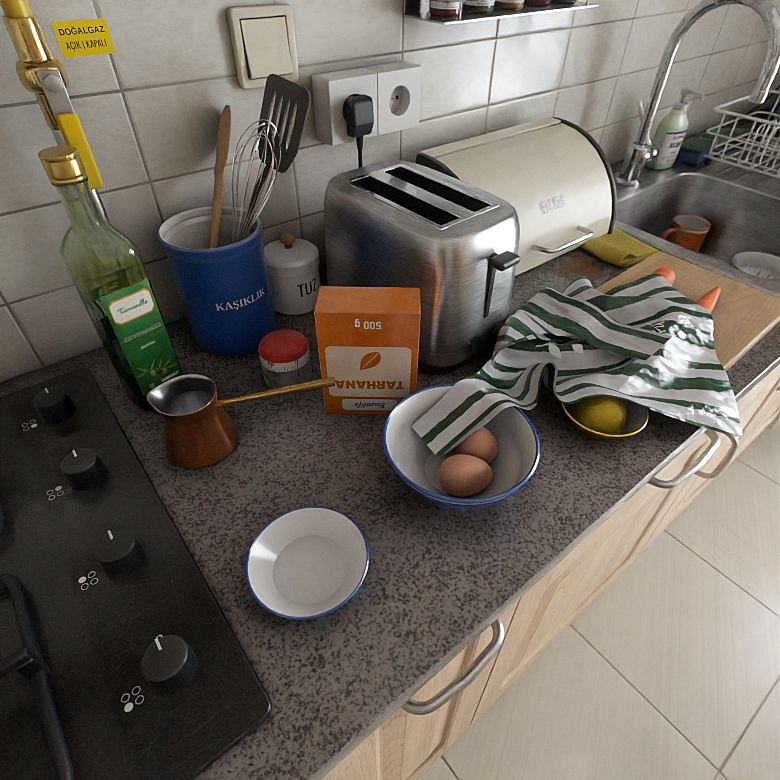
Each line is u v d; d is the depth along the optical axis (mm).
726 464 964
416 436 574
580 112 1092
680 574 1443
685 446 626
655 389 630
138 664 411
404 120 770
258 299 674
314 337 696
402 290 558
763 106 1658
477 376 604
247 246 618
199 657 416
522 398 594
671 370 646
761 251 1195
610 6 977
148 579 463
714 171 1263
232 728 381
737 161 1317
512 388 627
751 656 1287
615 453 589
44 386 646
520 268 861
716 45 1286
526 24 874
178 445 543
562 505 536
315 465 569
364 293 552
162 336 582
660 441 604
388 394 605
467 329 648
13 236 580
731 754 1138
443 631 440
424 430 563
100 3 521
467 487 507
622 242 957
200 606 446
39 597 450
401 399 611
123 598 450
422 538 505
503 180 819
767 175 1248
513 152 860
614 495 547
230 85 636
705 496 1640
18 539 490
